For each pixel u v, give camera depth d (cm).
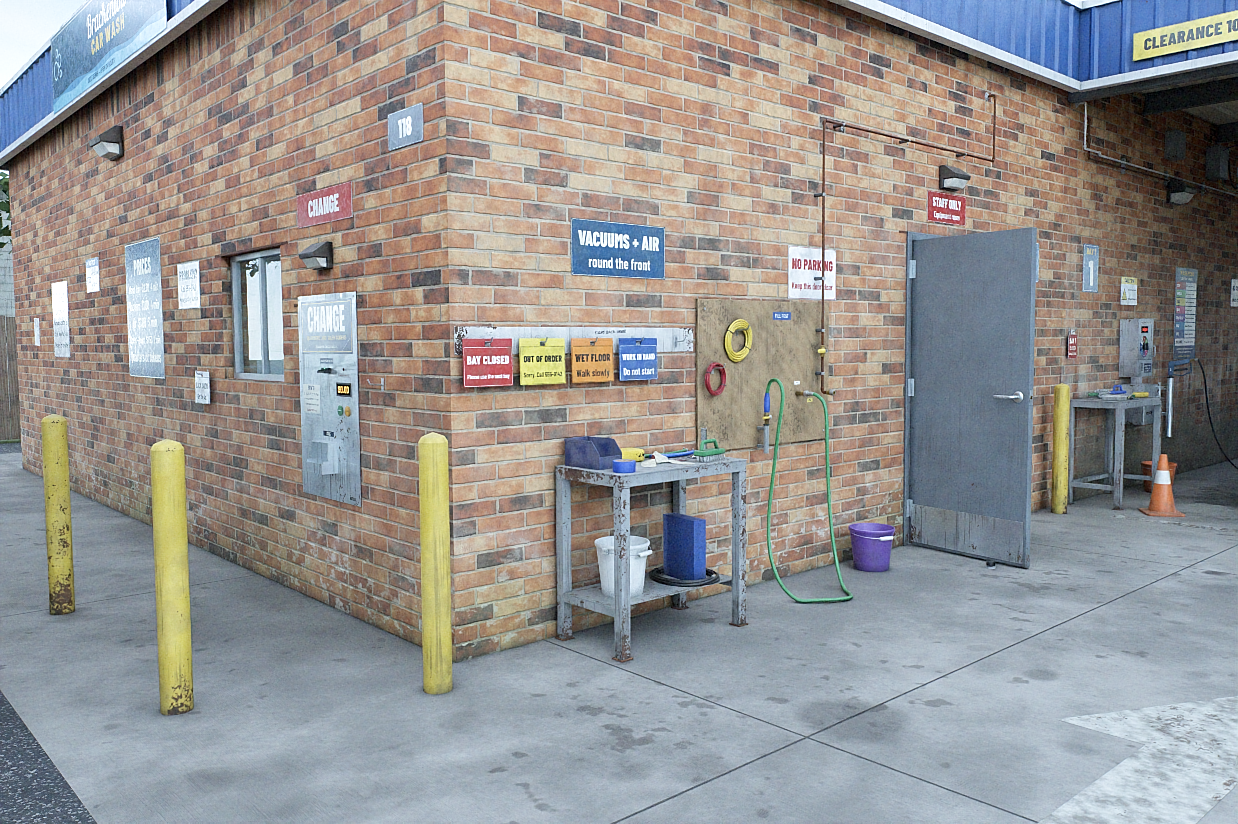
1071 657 415.8
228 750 326.3
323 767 312.8
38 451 1010.4
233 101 567.9
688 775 305.3
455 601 412.1
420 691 380.4
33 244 980.4
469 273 409.5
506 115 418.4
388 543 453.1
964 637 444.6
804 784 298.6
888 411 624.3
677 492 490.7
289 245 519.3
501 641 429.0
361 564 474.7
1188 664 405.9
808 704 364.1
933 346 622.2
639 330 475.4
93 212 806.6
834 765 311.8
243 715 357.0
